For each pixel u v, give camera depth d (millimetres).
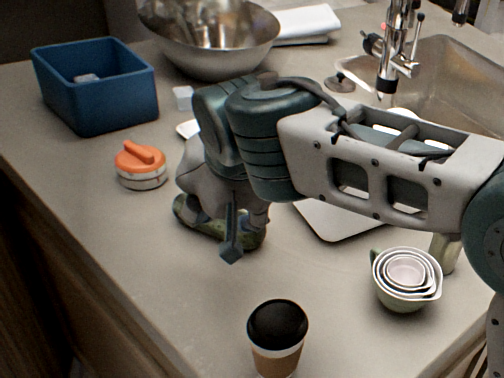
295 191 393
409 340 729
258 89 383
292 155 368
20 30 1982
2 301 1059
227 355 645
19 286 1088
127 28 2111
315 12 1289
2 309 1067
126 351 989
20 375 1190
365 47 1069
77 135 860
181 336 649
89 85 812
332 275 779
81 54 897
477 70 1527
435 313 776
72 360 1369
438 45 1550
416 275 763
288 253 789
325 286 761
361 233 859
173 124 942
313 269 779
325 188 373
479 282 845
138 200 791
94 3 2125
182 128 919
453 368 1011
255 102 365
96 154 840
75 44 881
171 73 1057
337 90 1161
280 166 381
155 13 1048
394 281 718
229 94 423
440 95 1651
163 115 953
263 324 570
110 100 852
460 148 345
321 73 1208
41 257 1134
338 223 784
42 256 1122
